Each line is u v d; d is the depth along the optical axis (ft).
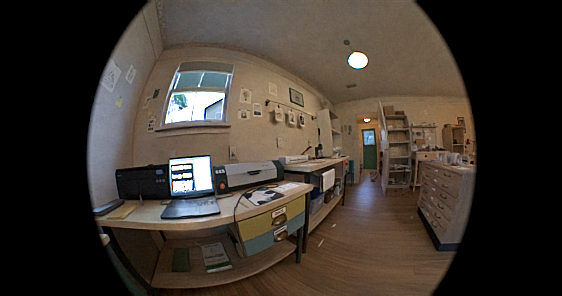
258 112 4.054
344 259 1.832
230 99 3.222
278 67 4.781
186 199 1.128
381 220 2.605
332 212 5.081
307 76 5.986
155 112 1.059
